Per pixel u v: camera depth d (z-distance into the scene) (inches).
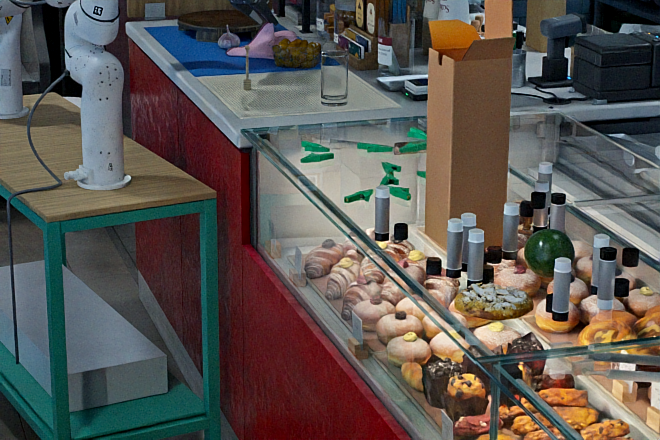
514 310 95.86
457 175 106.27
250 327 142.42
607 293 97.05
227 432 156.13
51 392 144.82
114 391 153.45
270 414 138.12
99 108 144.37
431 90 107.71
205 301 148.85
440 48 107.78
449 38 108.18
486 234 108.30
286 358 131.24
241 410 148.73
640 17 282.70
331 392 119.40
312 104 149.16
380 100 150.81
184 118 161.97
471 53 103.49
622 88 150.53
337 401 118.08
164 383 155.86
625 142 145.53
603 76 149.56
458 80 104.26
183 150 163.84
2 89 170.64
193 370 169.61
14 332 148.28
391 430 106.44
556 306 95.41
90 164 146.26
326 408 121.08
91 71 143.03
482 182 107.03
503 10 105.22
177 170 152.48
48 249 139.62
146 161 155.44
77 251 214.99
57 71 258.50
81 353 155.45
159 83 173.00
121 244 217.97
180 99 163.06
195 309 165.02
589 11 283.83
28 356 160.10
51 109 175.23
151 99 178.25
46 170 152.26
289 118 144.56
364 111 147.20
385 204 108.98
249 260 140.58
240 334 146.41
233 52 169.35
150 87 178.20
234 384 150.60
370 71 163.34
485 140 106.19
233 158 143.03
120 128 146.26
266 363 137.91
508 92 105.70
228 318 150.61
